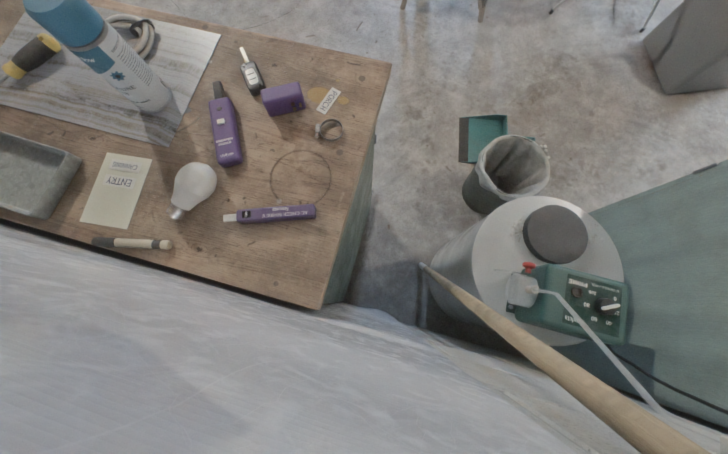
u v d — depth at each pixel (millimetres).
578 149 1461
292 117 561
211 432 91
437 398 196
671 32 1449
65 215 520
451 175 1436
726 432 574
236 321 254
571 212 765
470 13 1665
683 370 633
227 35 607
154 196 526
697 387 600
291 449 94
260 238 506
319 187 527
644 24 1582
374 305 1297
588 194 1405
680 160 1440
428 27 1646
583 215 791
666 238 748
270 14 1681
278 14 1680
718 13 1264
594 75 1560
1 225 513
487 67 1580
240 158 524
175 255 501
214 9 1694
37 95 576
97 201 524
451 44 1617
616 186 1413
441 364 372
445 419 160
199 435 88
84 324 146
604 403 219
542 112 1512
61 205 524
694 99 1519
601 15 1651
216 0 1709
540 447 157
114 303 196
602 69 1568
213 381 125
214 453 83
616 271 755
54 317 145
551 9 1636
